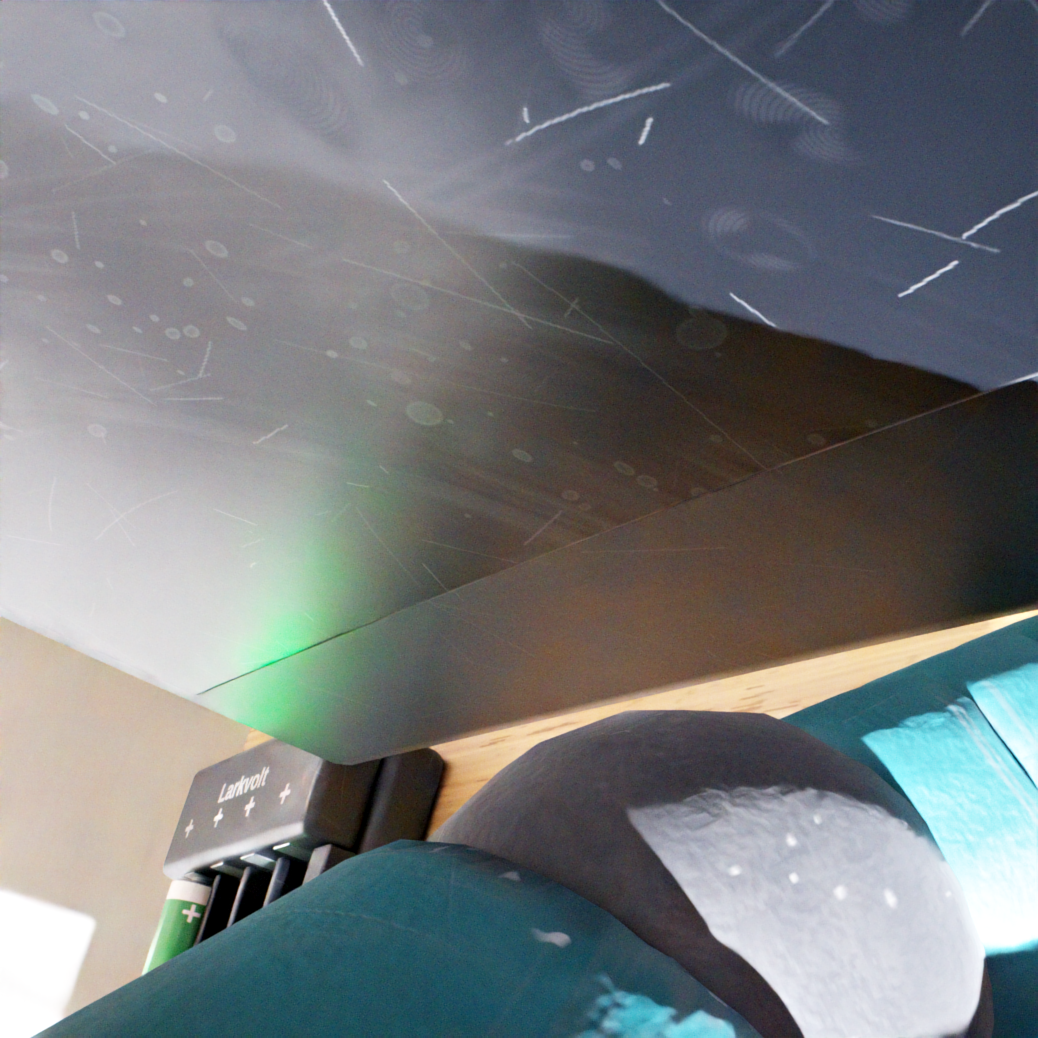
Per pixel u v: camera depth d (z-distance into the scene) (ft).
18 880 1.588
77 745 1.672
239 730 1.875
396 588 0.388
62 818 1.646
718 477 0.301
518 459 0.306
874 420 0.271
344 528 0.354
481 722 0.501
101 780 1.696
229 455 0.323
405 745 0.547
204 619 0.438
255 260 0.245
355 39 0.188
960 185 0.204
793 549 0.333
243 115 0.206
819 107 0.193
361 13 0.183
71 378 0.295
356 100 0.201
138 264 0.249
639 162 0.209
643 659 0.417
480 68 0.192
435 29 0.185
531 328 0.256
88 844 1.672
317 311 0.259
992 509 0.300
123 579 0.414
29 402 0.309
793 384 0.263
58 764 1.648
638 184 0.214
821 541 0.327
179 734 1.797
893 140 0.197
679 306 0.244
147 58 0.194
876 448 0.284
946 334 0.241
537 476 0.313
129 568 0.404
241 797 0.933
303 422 0.303
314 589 0.398
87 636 0.474
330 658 0.460
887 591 0.347
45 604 0.448
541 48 0.187
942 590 0.341
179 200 0.229
